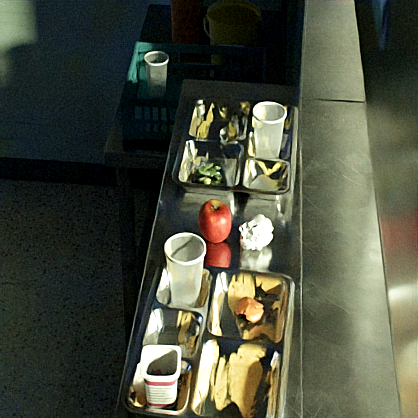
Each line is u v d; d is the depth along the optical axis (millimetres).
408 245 393
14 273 3063
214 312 1488
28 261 3113
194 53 2759
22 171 3472
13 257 3129
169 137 2357
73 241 3202
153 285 1517
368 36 601
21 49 3234
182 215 1724
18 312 2913
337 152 1903
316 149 1911
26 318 2892
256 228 1625
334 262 1621
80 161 3440
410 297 382
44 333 2840
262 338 1467
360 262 1622
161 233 1680
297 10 2966
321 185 1808
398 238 424
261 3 3066
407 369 381
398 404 1362
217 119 2001
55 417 2577
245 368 1415
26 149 3437
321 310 1522
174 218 1716
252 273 1545
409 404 372
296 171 1846
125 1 3108
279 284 1538
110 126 3354
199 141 1876
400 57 445
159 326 1478
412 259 381
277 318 1503
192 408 1309
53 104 3331
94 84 3275
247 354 1417
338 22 1981
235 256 1630
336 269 1606
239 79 2586
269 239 1638
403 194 415
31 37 3207
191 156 1877
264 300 1539
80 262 3112
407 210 401
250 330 1482
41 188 3452
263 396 1370
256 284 1545
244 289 1551
